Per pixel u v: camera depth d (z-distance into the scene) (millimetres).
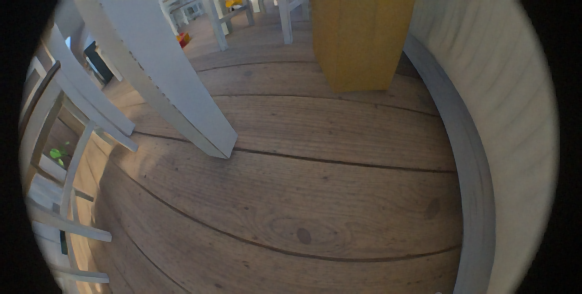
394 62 279
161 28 102
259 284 182
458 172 208
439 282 109
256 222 242
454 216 171
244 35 713
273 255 210
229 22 736
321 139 309
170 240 227
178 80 154
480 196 124
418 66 387
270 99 388
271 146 316
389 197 230
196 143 262
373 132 301
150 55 103
